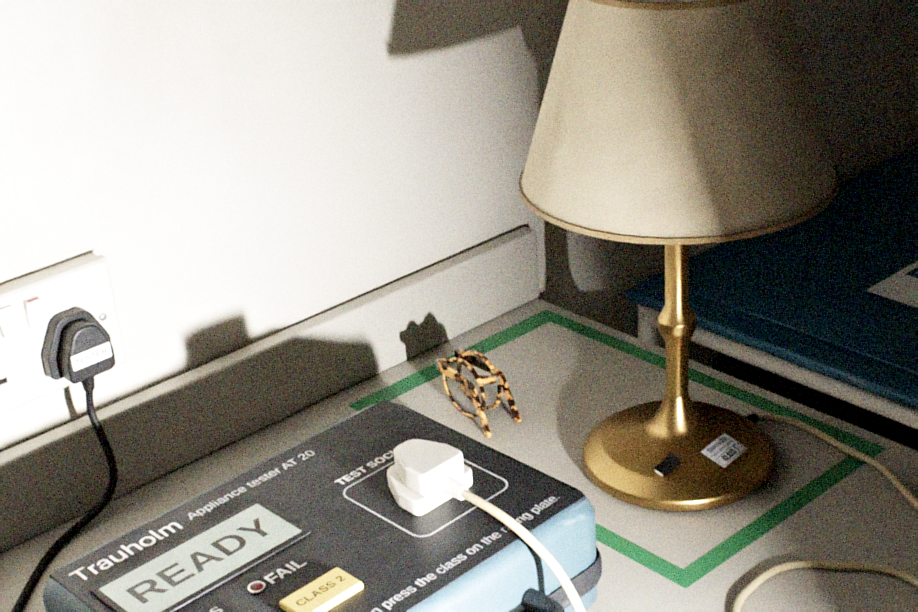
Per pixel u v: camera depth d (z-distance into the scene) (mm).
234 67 1090
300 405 1205
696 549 1001
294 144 1149
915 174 1640
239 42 1086
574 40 926
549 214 949
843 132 1684
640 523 1033
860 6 1631
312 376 1205
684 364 1055
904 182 1621
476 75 1261
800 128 920
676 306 1033
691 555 995
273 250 1166
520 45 1287
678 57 883
